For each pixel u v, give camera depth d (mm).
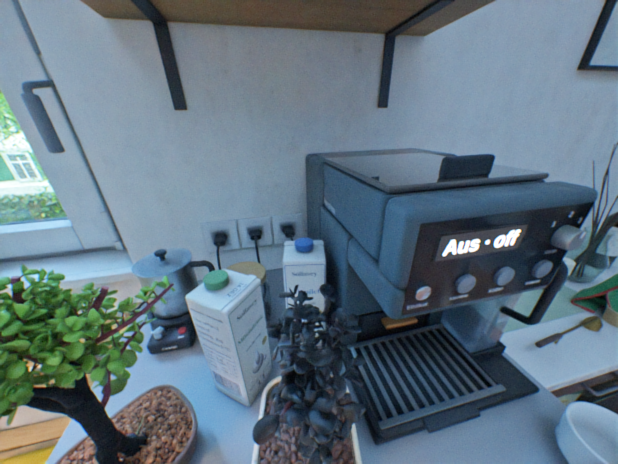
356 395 351
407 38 512
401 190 443
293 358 172
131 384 390
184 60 442
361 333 405
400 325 387
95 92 433
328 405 141
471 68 573
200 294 291
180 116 479
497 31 549
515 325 628
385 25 451
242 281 312
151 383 391
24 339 143
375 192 227
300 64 488
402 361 391
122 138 472
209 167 533
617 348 560
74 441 320
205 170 534
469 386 352
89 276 554
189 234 590
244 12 384
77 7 382
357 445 260
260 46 459
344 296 353
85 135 457
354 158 414
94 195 592
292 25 440
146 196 529
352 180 277
